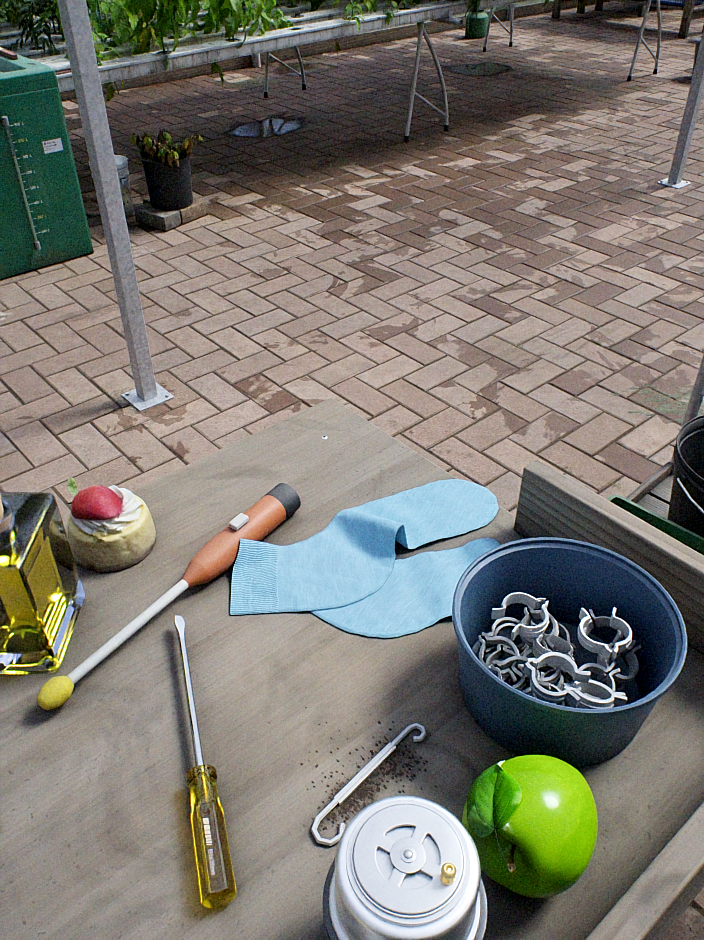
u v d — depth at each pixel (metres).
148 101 5.392
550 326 2.862
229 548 0.722
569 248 3.412
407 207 3.812
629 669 0.613
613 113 5.089
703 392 1.618
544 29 7.362
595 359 2.681
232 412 2.443
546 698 0.559
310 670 0.648
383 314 2.944
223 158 4.417
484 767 0.579
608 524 0.678
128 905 0.505
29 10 3.264
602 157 4.384
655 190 3.969
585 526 0.700
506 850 0.494
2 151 2.965
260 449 0.884
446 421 2.399
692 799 0.559
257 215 3.731
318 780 0.572
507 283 3.141
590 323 2.887
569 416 2.417
